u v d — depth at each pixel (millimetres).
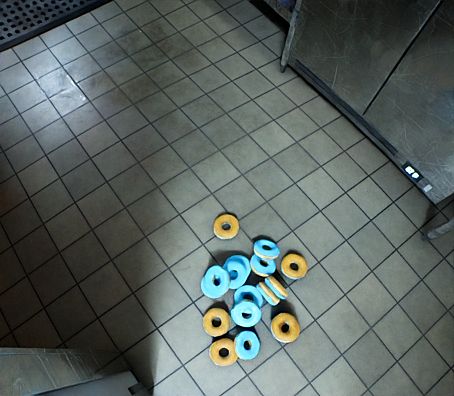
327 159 1138
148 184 1097
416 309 983
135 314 971
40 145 1148
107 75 1252
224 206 1075
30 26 1316
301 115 1197
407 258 1033
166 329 960
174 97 1215
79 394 513
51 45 1303
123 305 978
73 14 1346
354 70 903
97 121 1180
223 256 1025
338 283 1005
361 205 1086
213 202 1079
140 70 1261
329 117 1198
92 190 1090
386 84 847
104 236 1041
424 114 810
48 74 1255
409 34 732
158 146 1144
